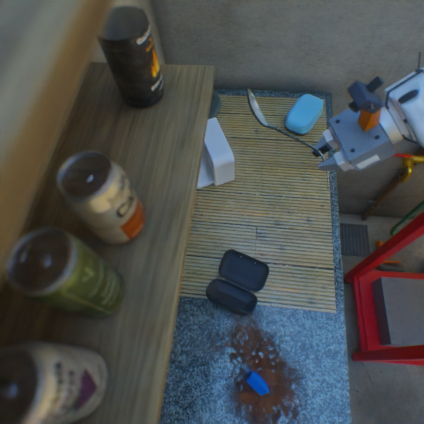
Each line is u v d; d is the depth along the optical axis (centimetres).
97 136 46.7
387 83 95.1
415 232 95.9
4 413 21.1
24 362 22.5
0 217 8.9
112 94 50.4
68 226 40.3
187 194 41.3
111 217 31.9
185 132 46.0
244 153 89.7
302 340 67.4
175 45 92.2
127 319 34.8
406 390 134.6
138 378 32.1
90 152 31.0
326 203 81.1
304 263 74.6
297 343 67.2
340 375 64.0
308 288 71.9
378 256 118.8
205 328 69.7
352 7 76.9
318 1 76.7
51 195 42.6
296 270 73.9
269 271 74.2
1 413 21.1
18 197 9.6
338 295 71.0
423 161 112.0
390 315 124.9
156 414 30.7
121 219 33.3
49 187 43.2
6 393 21.5
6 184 9.1
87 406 27.7
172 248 38.1
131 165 44.0
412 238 100.1
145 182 42.6
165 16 84.7
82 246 26.1
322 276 72.9
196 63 96.9
